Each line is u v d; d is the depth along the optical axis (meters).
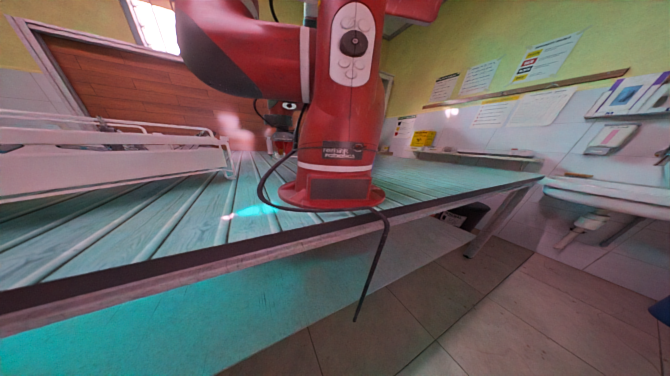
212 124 1.045
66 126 1.087
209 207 0.220
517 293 0.783
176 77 0.877
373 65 0.194
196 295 0.529
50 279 0.103
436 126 1.571
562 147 0.954
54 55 0.690
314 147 0.220
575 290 0.817
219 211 0.209
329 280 0.613
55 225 0.161
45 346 0.387
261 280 0.598
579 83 0.878
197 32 0.196
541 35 0.964
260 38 0.204
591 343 0.590
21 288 0.098
